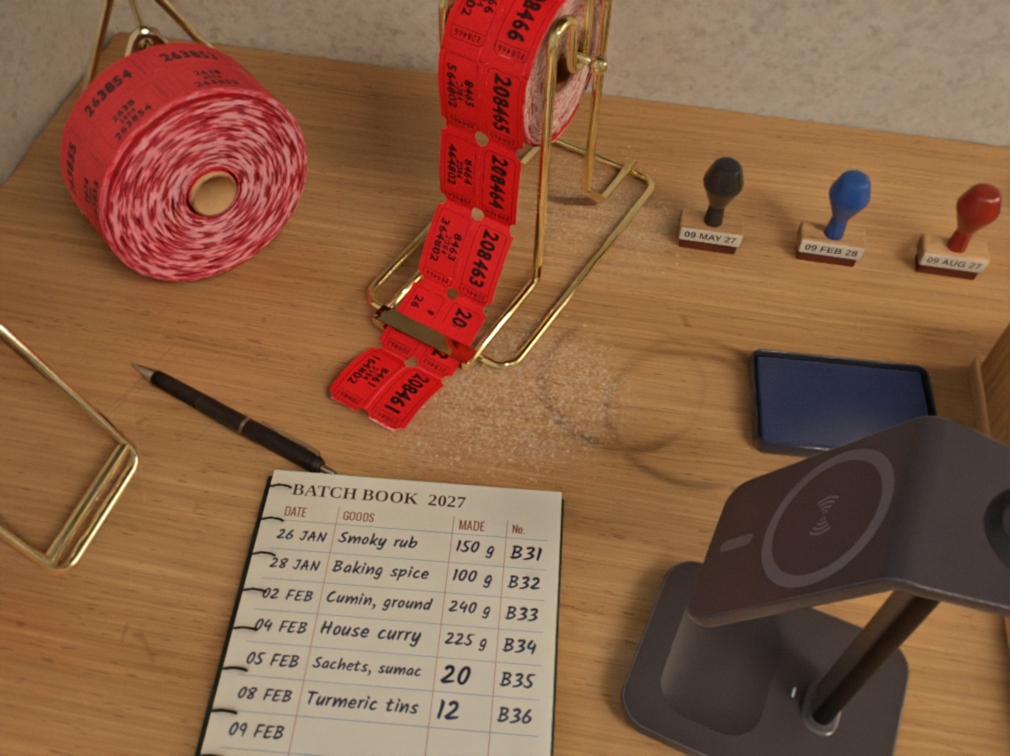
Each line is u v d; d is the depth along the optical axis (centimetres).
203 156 52.2
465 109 49.7
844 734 41.4
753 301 58.8
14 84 64.0
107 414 52.6
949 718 43.5
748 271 60.4
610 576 47.4
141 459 50.9
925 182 65.9
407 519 47.6
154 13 73.4
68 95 70.3
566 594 46.8
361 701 42.0
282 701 42.0
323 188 64.2
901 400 53.2
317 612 44.5
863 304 58.9
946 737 43.0
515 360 54.9
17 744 41.9
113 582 46.6
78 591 46.3
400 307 56.3
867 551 29.1
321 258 60.2
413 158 66.2
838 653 43.6
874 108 68.6
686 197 64.4
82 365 54.6
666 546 48.5
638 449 52.0
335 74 71.9
